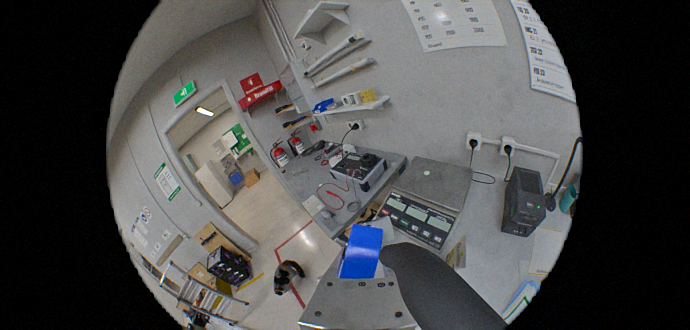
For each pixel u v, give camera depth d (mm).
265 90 1162
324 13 427
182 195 837
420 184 451
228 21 761
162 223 503
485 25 129
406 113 619
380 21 394
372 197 631
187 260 674
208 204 1088
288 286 872
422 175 480
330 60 690
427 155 658
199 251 892
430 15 249
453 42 265
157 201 506
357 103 677
